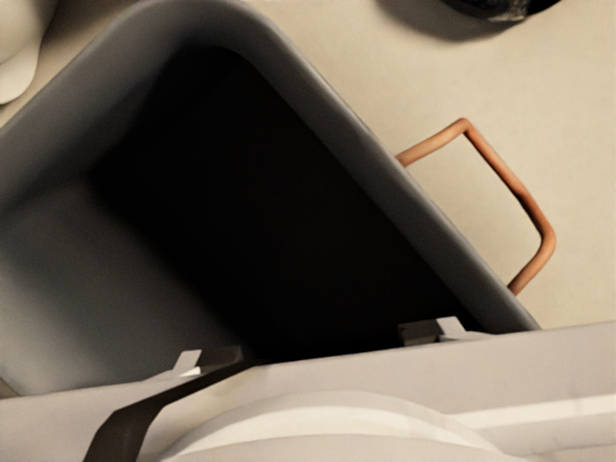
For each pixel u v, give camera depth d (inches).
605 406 4.83
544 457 4.17
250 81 14.07
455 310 14.95
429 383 5.39
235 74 14.05
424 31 13.81
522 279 9.64
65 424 5.55
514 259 14.79
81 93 9.05
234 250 14.91
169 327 12.17
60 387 10.10
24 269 10.47
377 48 13.93
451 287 9.85
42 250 11.02
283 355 14.64
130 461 3.68
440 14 13.71
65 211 11.98
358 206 14.54
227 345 13.29
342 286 14.98
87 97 9.15
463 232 14.71
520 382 5.20
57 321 10.40
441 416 3.98
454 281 9.57
